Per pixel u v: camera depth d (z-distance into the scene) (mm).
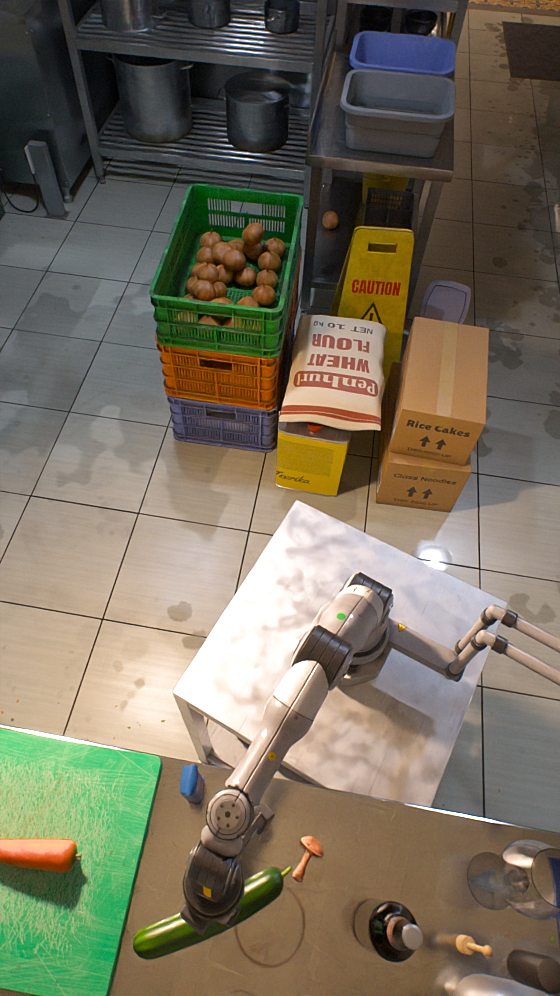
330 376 1948
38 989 787
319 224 2815
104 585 2034
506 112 3820
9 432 2377
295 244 1996
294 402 1926
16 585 2029
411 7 2446
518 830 907
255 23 2896
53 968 799
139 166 3412
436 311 2441
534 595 2040
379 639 1017
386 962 819
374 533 2159
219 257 2081
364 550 1248
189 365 2026
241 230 2229
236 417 2207
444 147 2181
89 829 886
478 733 1797
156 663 1895
